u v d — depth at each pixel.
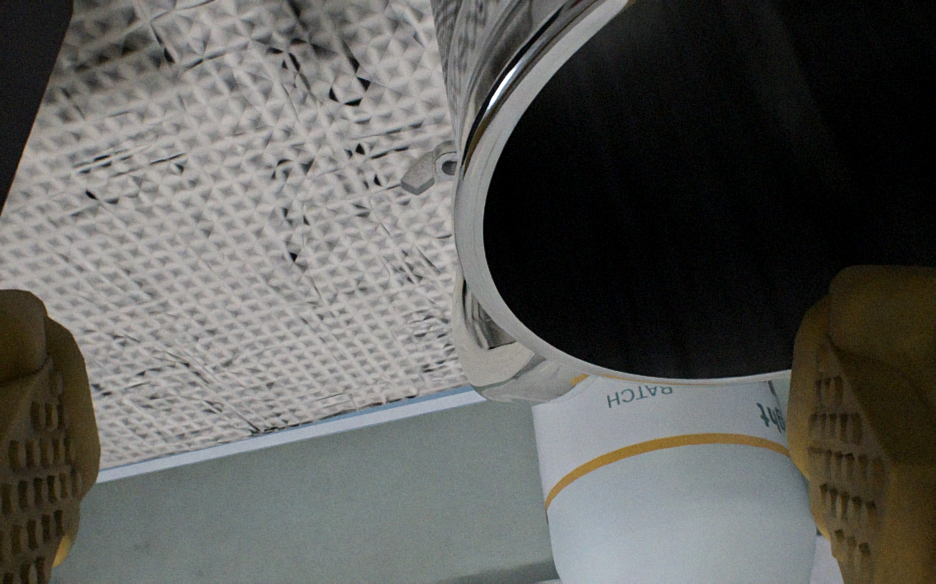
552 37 0.078
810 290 0.136
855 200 0.140
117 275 0.285
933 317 0.085
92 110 0.229
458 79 0.103
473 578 0.388
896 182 0.135
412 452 0.435
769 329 0.134
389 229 0.276
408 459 0.433
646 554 0.181
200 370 0.333
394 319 0.315
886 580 0.070
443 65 0.116
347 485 0.435
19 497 0.077
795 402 0.099
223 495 0.454
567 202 0.149
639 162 0.163
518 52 0.081
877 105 0.144
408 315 0.314
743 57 0.174
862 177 0.141
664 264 0.145
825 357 0.092
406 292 0.303
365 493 0.429
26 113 0.162
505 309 0.111
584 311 0.131
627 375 0.127
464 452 0.426
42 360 0.091
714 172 0.159
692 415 0.192
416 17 0.213
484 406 0.438
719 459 0.185
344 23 0.213
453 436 0.433
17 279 0.282
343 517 0.425
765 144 0.158
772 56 0.169
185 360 0.327
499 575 0.385
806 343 0.096
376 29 0.215
